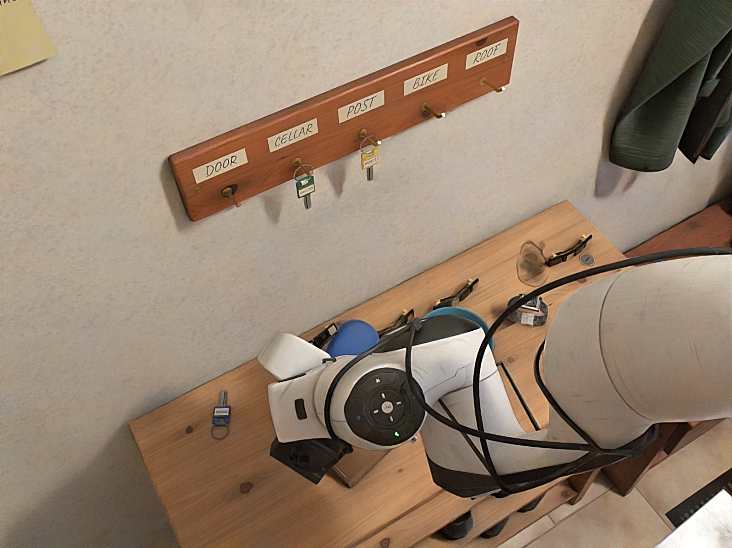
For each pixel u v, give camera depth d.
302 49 0.769
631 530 1.734
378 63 0.842
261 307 1.066
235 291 1.005
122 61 0.670
